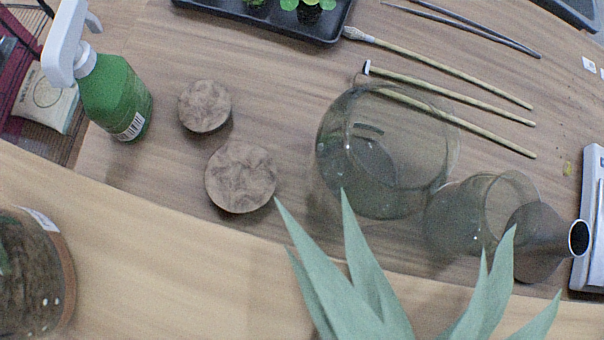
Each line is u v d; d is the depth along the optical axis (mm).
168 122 459
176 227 218
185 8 501
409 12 521
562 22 553
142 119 430
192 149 453
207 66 480
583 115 506
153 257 212
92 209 216
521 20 540
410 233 445
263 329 207
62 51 250
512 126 488
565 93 512
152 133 455
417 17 520
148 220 217
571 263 444
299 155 459
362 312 163
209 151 454
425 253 440
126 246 213
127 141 432
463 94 494
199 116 432
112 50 1449
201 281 211
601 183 424
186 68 478
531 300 217
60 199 216
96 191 219
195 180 445
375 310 187
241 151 426
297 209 444
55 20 250
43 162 220
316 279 176
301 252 192
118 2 1511
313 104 476
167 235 216
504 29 530
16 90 1227
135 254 212
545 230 393
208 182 415
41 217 193
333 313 165
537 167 476
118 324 200
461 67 504
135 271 209
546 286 435
